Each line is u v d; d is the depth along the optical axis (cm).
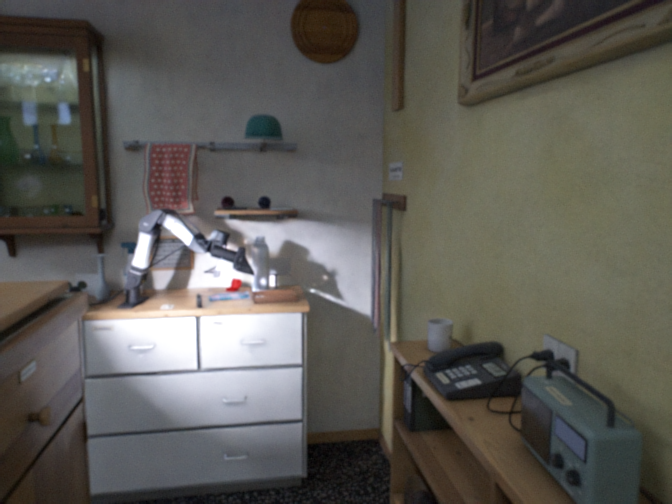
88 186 241.1
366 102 280.3
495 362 146.6
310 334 292.3
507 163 148.1
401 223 252.6
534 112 133.8
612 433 87.5
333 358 296.2
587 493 88.6
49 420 86.7
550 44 123.4
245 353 239.9
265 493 253.4
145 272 243.3
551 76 122.1
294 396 246.1
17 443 82.1
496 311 156.3
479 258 167.2
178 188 253.0
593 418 92.2
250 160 275.0
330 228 286.2
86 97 236.1
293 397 246.1
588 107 112.8
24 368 84.4
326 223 285.5
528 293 138.2
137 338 231.5
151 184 250.6
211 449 243.3
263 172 276.8
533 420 106.8
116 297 256.7
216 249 232.9
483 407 131.4
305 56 271.1
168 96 264.8
